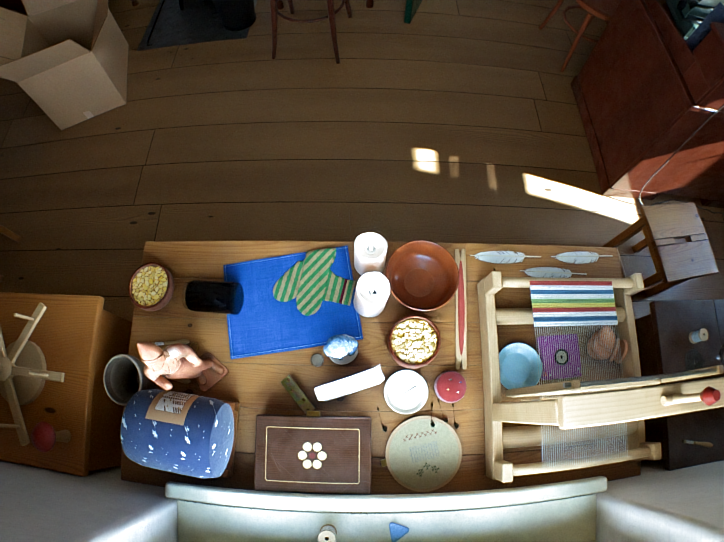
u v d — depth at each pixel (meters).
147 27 2.293
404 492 0.849
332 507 0.747
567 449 0.879
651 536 0.557
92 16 1.941
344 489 0.772
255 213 1.865
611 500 0.704
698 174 1.658
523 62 2.218
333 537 0.686
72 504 0.571
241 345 0.941
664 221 1.402
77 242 1.807
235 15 2.132
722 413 0.878
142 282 0.936
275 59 2.174
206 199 1.885
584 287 0.888
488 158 1.985
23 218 1.847
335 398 0.910
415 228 1.856
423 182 1.931
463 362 0.933
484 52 2.229
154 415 0.723
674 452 0.850
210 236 1.826
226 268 0.999
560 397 0.550
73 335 0.878
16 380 0.808
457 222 1.870
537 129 2.056
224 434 0.764
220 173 1.930
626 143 1.699
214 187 1.905
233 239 1.823
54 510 0.522
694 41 1.259
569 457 0.873
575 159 2.005
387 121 2.040
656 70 1.406
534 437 0.834
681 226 1.399
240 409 0.898
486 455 0.865
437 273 0.993
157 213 1.860
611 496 0.716
